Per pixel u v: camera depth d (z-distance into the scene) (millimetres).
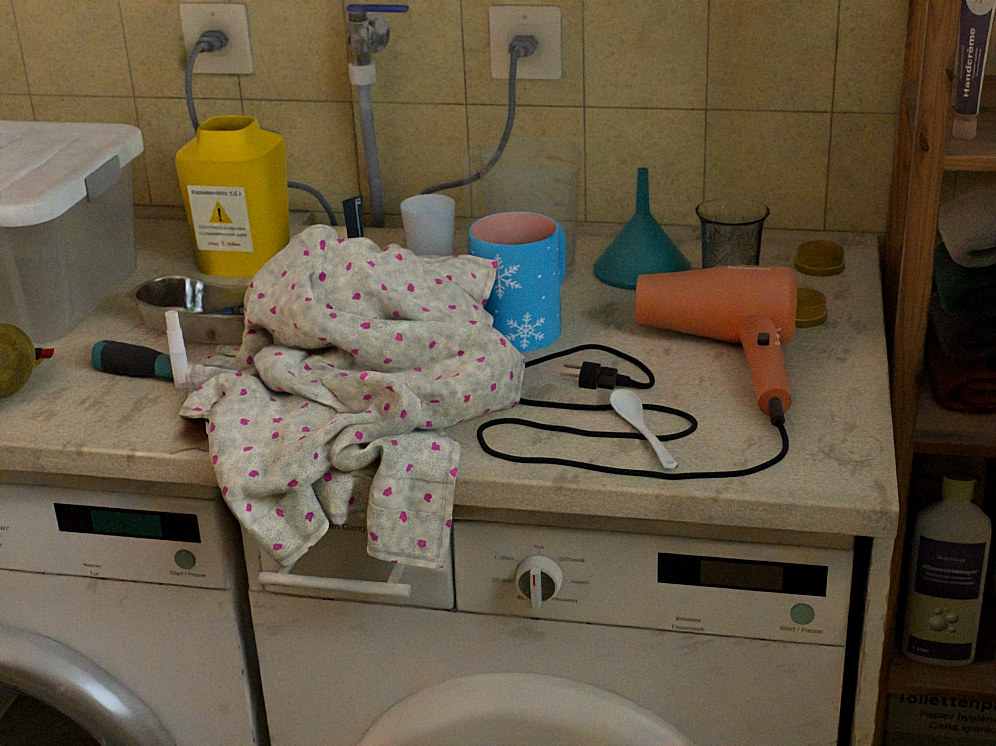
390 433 1288
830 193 1744
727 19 1673
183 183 1665
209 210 1668
